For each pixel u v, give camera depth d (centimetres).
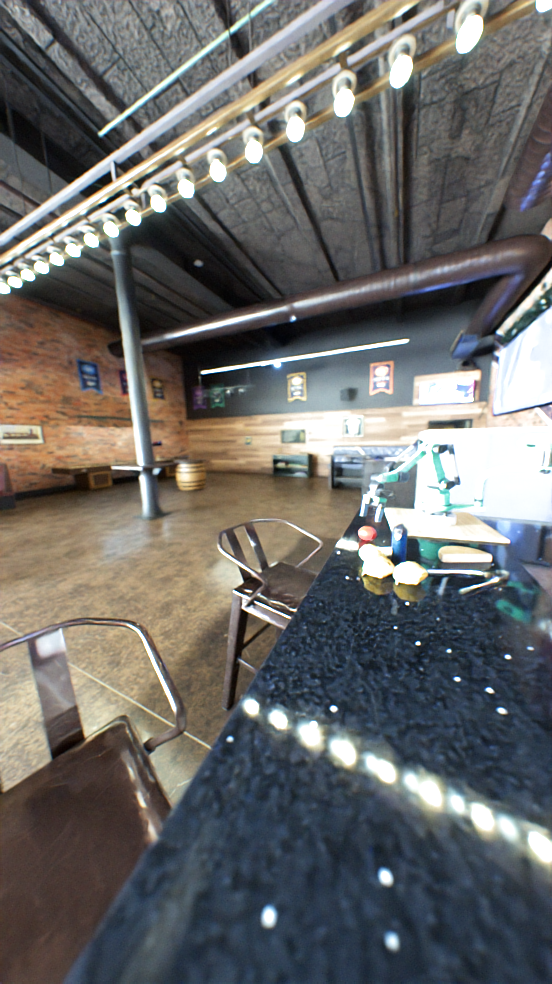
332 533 330.0
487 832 24.4
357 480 599.4
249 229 395.8
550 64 221.8
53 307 536.3
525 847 23.5
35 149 272.8
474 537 91.8
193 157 188.1
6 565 259.5
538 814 25.5
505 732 32.6
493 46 213.8
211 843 24.0
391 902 20.8
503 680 39.5
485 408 635.3
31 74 225.1
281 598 103.5
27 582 227.1
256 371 872.0
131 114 254.0
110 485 685.6
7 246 421.0
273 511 434.8
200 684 129.3
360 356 732.8
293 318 495.2
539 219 387.2
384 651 45.2
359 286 422.0
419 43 211.4
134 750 53.2
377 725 33.6
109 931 19.8
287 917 20.3
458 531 97.8
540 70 225.4
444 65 224.3
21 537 336.0
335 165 305.0
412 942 19.2
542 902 20.7
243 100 144.9
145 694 124.7
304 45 211.4
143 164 178.0
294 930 19.7
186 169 179.0
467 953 18.7
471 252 359.0
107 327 634.4
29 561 267.3
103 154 281.7
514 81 235.3
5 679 134.0
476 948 18.9
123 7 191.3
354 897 21.1
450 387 642.8
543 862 22.6
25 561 267.5
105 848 40.7
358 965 18.4
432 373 669.6
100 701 121.8
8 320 558.6
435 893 21.2
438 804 26.3
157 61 218.8
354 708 35.8
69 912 35.2
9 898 36.4
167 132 269.3
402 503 419.2
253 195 340.7
